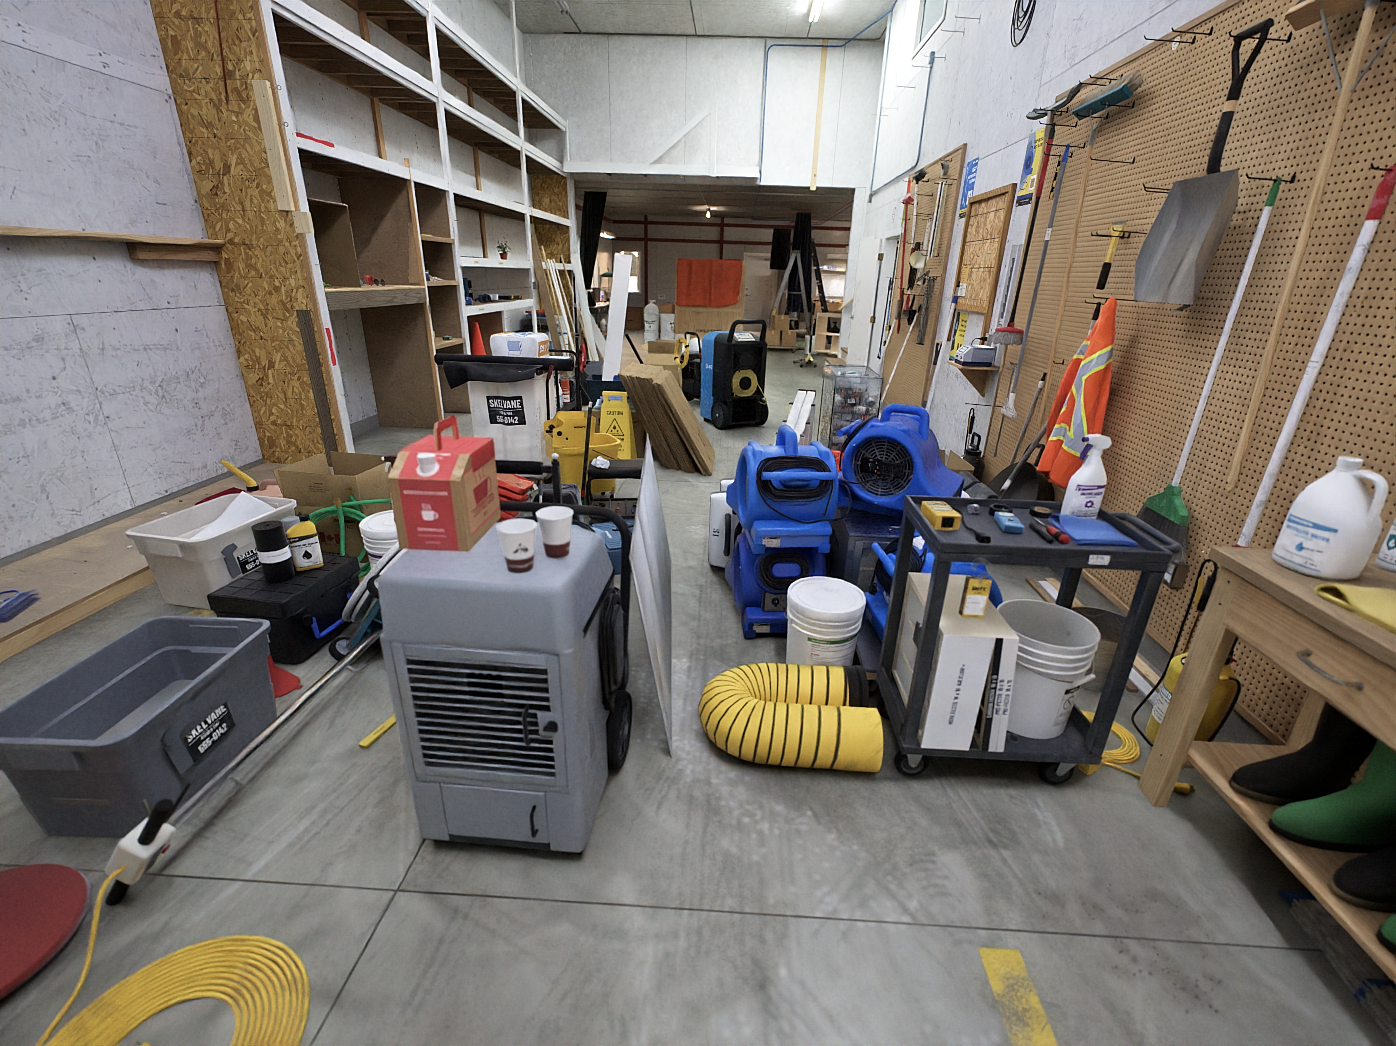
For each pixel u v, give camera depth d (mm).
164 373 3850
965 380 5062
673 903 1618
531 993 1407
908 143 7165
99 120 3394
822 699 2194
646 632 1930
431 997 1393
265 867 1677
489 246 8753
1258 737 2166
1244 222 2297
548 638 1431
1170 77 2736
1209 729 2104
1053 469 3132
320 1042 1306
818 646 2379
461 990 1408
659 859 1738
